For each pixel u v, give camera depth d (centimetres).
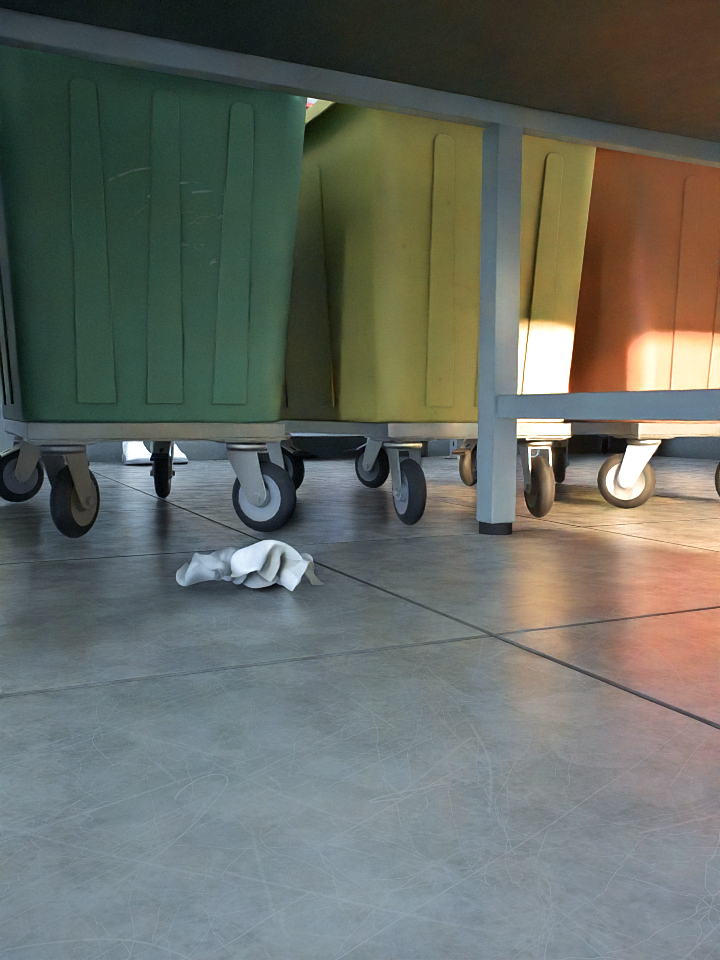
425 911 36.5
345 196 164.6
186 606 93.8
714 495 227.4
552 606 94.7
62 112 128.7
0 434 348.3
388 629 84.2
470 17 113.4
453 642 79.8
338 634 82.2
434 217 155.8
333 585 105.7
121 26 116.5
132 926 35.4
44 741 55.3
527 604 95.7
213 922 35.7
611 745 55.0
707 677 69.3
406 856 41.1
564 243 169.3
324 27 116.5
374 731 57.3
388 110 139.6
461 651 76.7
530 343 168.4
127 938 34.6
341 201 166.3
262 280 144.7
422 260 156.4
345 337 170.4
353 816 45.1
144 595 99.4
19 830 43.5
